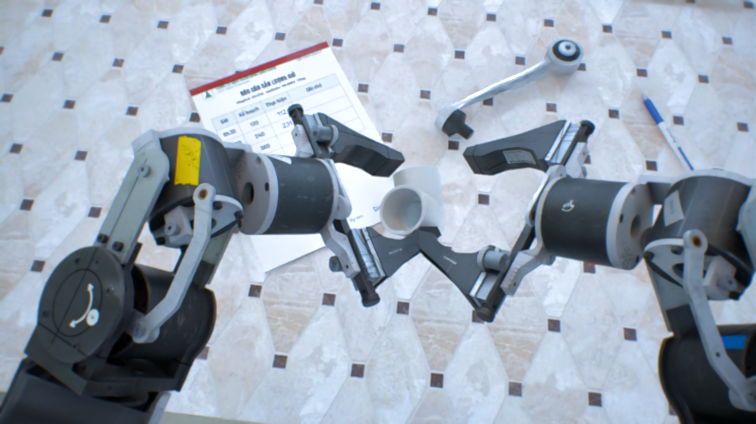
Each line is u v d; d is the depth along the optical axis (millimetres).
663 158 742
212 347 629
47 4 835
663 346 333
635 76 798
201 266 358
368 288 377
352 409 604
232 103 760
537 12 846
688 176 321
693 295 274
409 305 653
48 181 712
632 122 765
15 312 641
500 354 631
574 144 415
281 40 815
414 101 774
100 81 778
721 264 289
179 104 765
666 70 804
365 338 636
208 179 318
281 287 659
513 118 765
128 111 758
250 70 783
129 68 789
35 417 291
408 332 640
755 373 286
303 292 657
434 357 628
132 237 300
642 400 613
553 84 790
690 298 275
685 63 810
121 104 763
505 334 641
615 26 837
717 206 298
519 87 768
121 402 311
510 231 694
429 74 794
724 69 807
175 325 326
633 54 815
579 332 643
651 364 629
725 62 812
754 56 818
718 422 327
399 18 836
